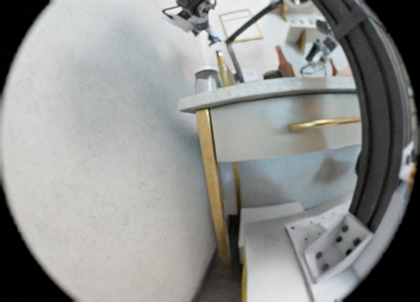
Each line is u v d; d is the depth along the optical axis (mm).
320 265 52
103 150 132
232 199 730
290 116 195
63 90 71
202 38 660
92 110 117
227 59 631
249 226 202
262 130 217
